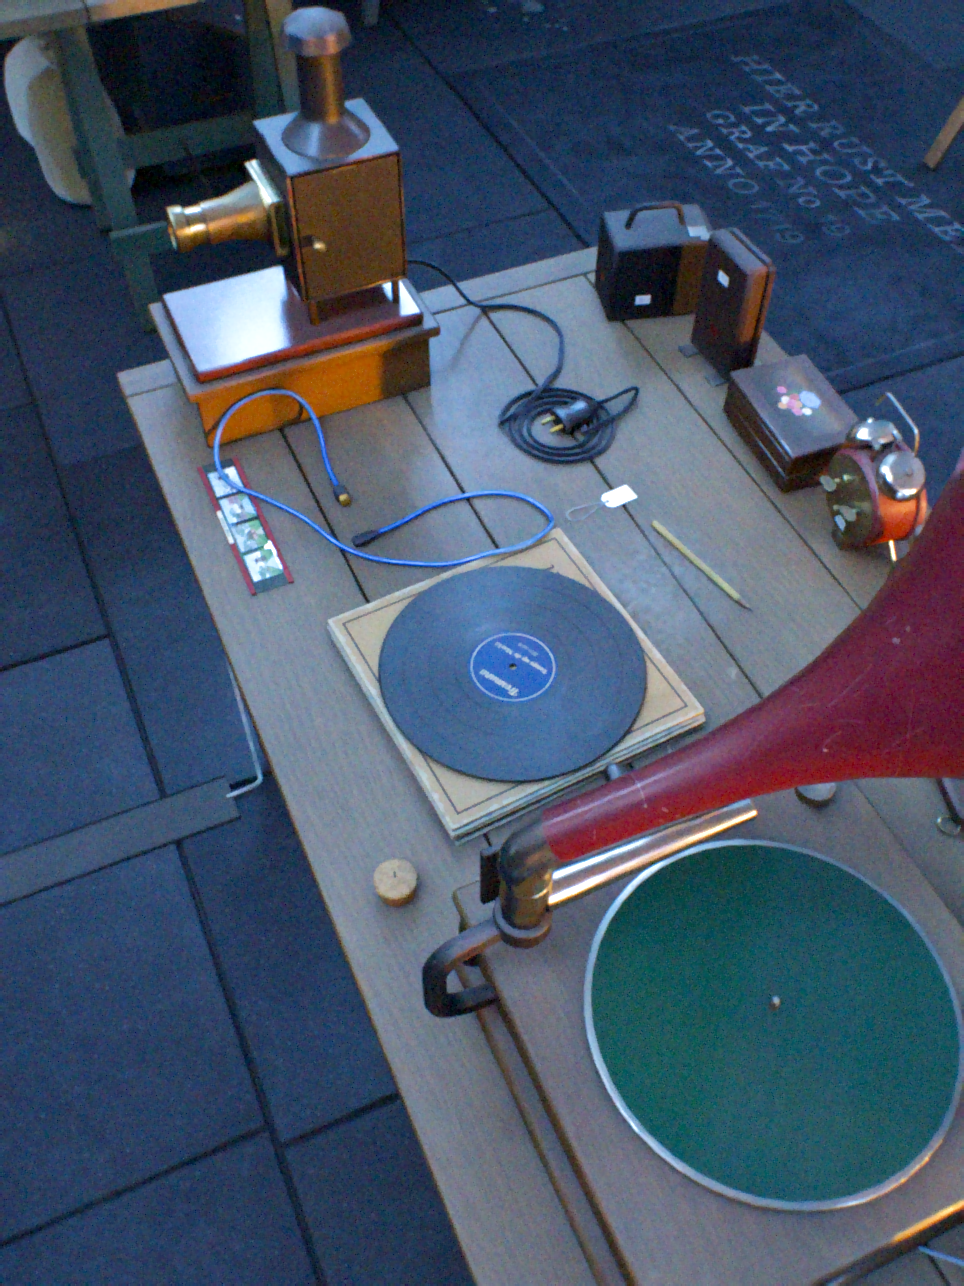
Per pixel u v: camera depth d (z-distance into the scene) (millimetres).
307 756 1088
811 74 3395
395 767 1081
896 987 809
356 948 974
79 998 1729
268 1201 1563
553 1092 777
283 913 1811
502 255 2854
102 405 2518
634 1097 763
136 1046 1686
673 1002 802
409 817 1049
